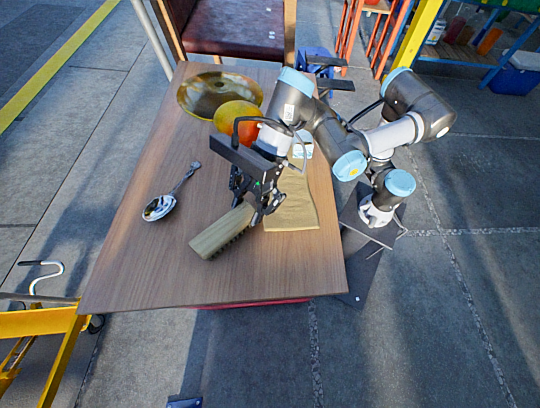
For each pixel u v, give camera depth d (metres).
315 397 0.907
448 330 1.115
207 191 0.503
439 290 1.215
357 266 1.203
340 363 0.977
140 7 0.627
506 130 2.135
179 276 0.405
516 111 2.352
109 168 1.296
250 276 0.424
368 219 0.712
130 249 0.417
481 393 0.998
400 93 0.423
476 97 2.378
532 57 2.314
